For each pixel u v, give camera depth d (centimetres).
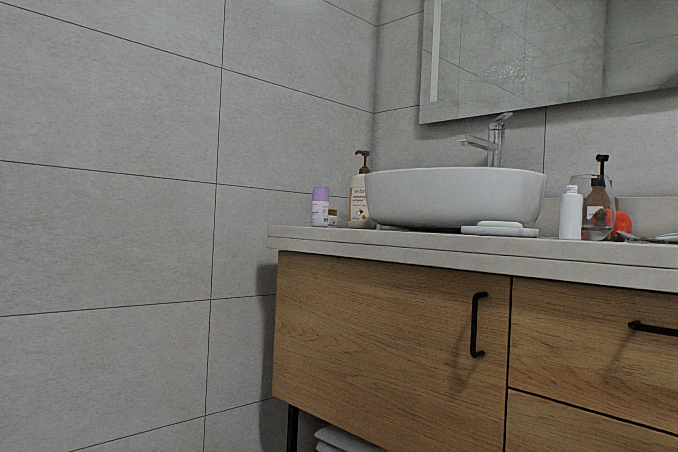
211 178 123.3
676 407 62.3
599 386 68.9
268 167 135.7
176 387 118.3
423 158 150.1
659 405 63.6
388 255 94.5
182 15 116.6
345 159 157.0
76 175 101.3
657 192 105.2
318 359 111.4
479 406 82.1
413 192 97.9
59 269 99.5
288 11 139.0
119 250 107.8
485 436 81.1
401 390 94.0
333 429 125.7
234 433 130.4
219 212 125.2
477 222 93.1
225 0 124.6
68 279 100.8
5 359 93.4
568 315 72.3
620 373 67.0
